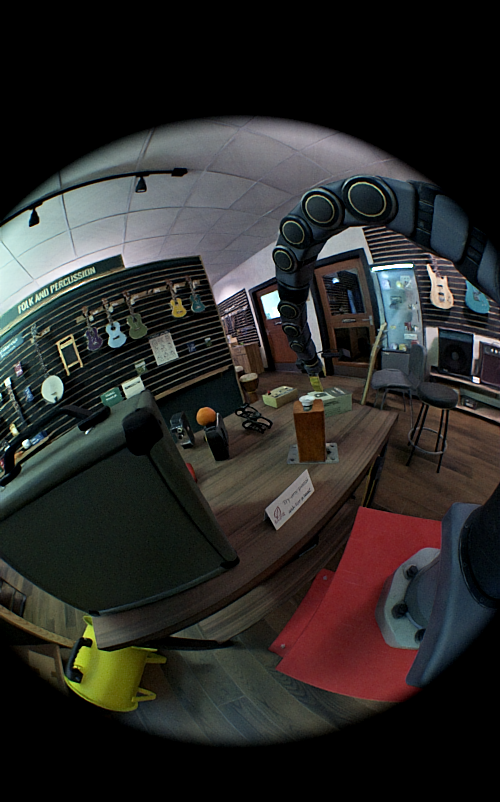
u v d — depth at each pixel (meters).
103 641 0.132
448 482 0.765
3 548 0.075
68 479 0.118
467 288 0.539
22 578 0.681
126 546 0.162
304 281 0.222
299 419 0.397
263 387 3.605
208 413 0.535
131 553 0.167
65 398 1.434
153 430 0.139
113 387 1.730
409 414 1.563
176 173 0.456
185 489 0.170
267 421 0.696
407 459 1.122
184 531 0.190
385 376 1.473
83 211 0.435
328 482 0.374
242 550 0.297
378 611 0.131
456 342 0.950
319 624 0.162
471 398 1.052
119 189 0.409
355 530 0.280
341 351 0.387
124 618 0.187
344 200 0.059
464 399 1.121
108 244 1.135
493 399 0.813
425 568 0.115
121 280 1.359
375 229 1.042
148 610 0.207
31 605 0.457
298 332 0.341
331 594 0.198
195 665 0.404
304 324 0.339
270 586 0.627
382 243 1.128
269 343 4.280
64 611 0.556
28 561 0.098
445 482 0.781
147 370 1.834
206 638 0.547
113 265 1.268
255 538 0.313
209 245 2.145
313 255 0.172
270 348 4.347
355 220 0.075
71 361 1.350
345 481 0.359
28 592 0.566
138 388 1.855
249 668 0.378
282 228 0.138
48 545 0.114
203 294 1.911
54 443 0.191
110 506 0.142
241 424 0.732
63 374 1.354
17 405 1.054
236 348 4.594
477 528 0.050
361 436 0.464
